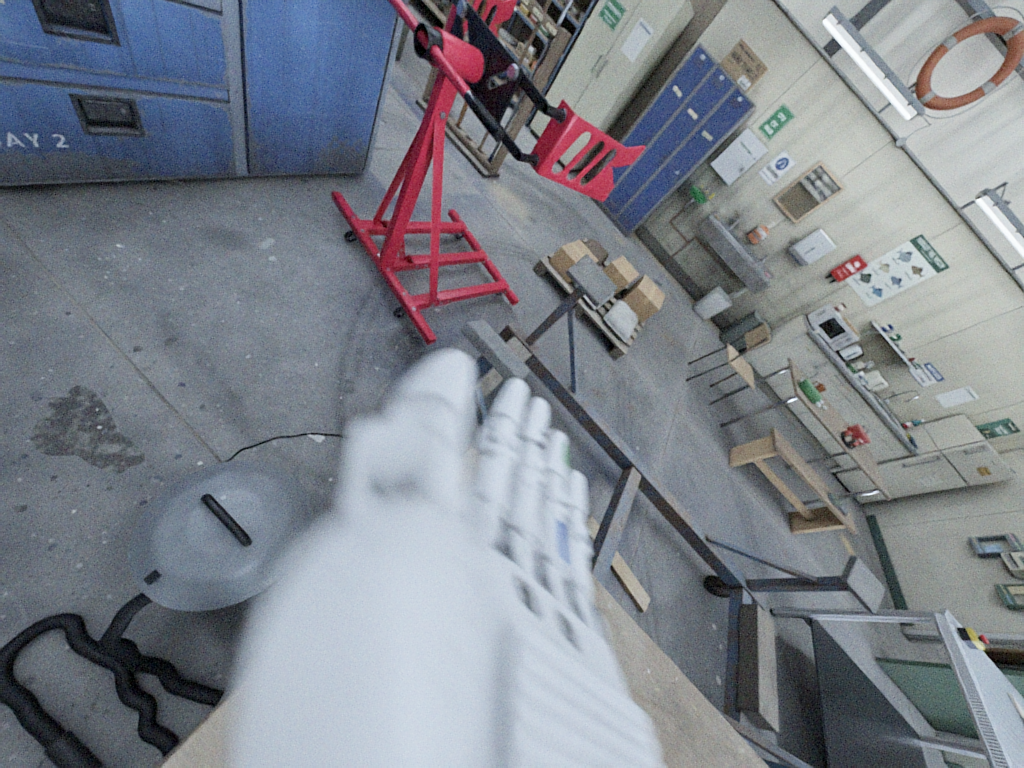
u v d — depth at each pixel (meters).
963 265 3.461
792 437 4.462
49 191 1.206
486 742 0.055
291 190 1.827
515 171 3.662
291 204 1.781
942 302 3.671
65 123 1.088
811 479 2.809
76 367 1.026
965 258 3.431
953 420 4.029
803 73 3.398
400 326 1.788
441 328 1.942
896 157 3.348
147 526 0.691
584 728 0.070
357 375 1.521
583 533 0.153
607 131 4.470
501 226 2.903
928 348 3.913
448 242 2.377
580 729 0.069
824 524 2.942
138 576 0.675
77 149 1.155
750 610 1.746
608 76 3.843
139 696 0.791
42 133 1.069
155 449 1.036
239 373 1.265
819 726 2.066
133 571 0.680
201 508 0.706
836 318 3.922
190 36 1.138
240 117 1.443
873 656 2.851
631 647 0.703
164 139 1.306
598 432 1.902
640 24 3.491
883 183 3.478
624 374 2.832
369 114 1.856
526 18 4.027
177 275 1.309
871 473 2.902
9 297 1.017
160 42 1.100
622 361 2.921
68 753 0.702
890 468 4.193
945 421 4.089
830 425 2.914
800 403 4.418
